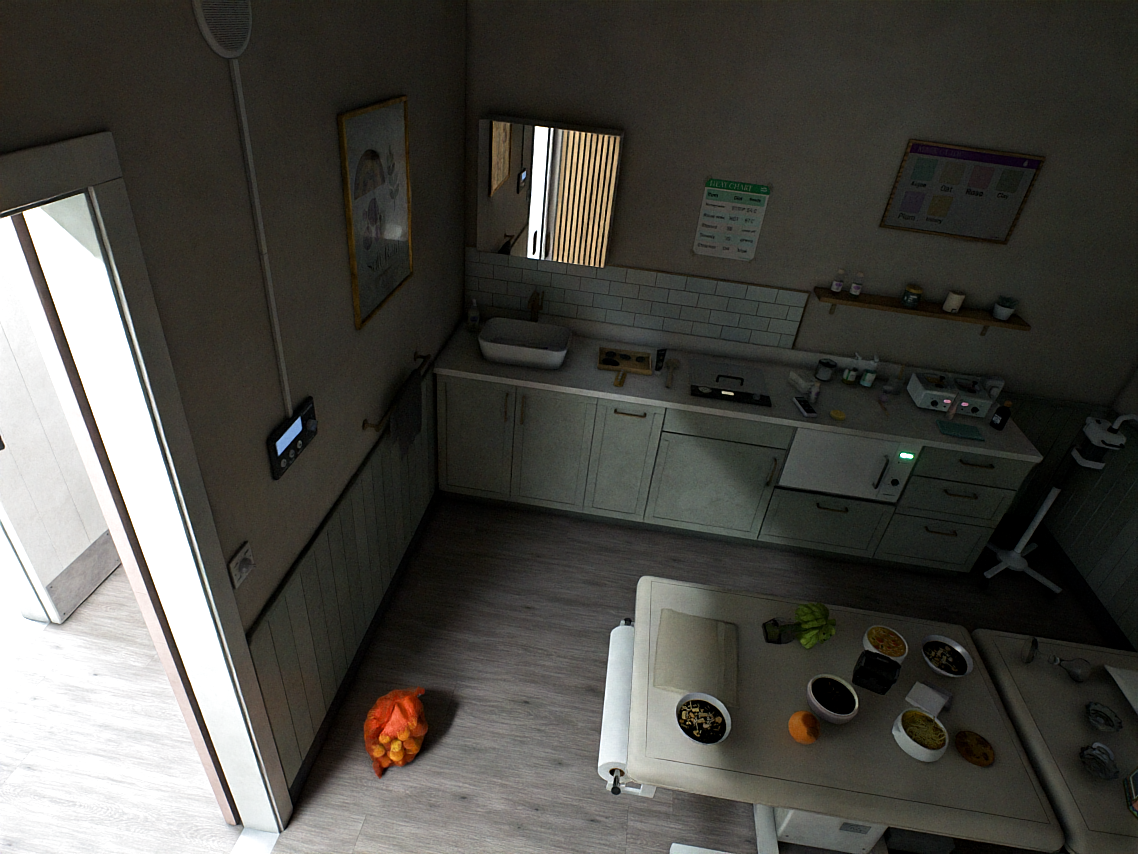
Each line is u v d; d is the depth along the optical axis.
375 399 2.403
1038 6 2.522
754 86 2.799
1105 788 1.743
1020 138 2.771
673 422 3.073
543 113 2.963
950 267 3.094
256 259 1.501
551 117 2.968
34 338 2.352
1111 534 3.224
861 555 3.350
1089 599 3.305
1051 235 2.960
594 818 2.247
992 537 3.765
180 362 1.291
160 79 1.122
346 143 1.824
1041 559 3.640
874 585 3.342
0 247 2.169
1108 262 2.989
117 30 1.015
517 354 3.107
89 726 2.337
